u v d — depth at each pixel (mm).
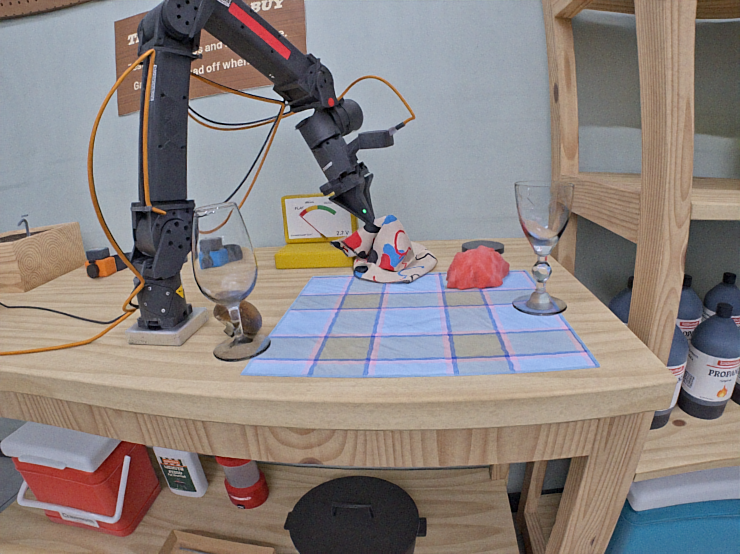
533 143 828
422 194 881
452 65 796
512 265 678
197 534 784
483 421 340
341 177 673
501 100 808
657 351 445
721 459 488
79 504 757
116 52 825
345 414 348
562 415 333
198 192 920
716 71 726
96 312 568
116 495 767
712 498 581
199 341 463
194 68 830
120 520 771
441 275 647
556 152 766
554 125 760
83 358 420
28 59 845
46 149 916
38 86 865
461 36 776
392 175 875
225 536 827
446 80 807
